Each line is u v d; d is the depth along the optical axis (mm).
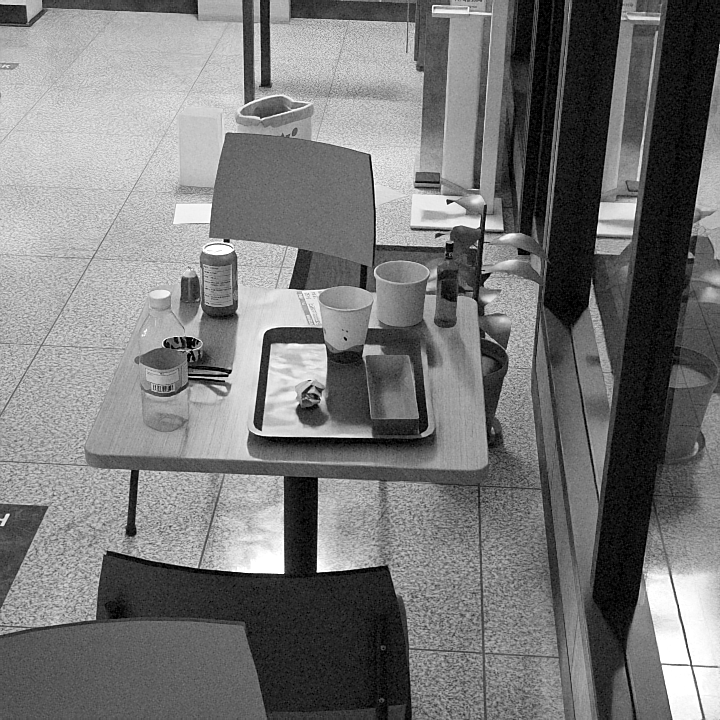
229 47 6679
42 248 4469
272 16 7090
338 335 2235
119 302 4125
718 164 1715
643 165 2056
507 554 3033
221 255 2359
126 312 4065
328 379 2221
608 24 2878
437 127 4941
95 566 2961
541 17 4146
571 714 2481
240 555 3008
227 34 6893
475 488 3266
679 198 1968
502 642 2768
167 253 4457
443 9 4519
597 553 2355
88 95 5941
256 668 1558
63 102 5845
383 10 7171
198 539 3057
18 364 3764
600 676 2216
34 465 3312
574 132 3239
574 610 2517
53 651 1526
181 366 2033
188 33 6892
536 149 4339
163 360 2084
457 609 2858
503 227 4676
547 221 3448
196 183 4995
